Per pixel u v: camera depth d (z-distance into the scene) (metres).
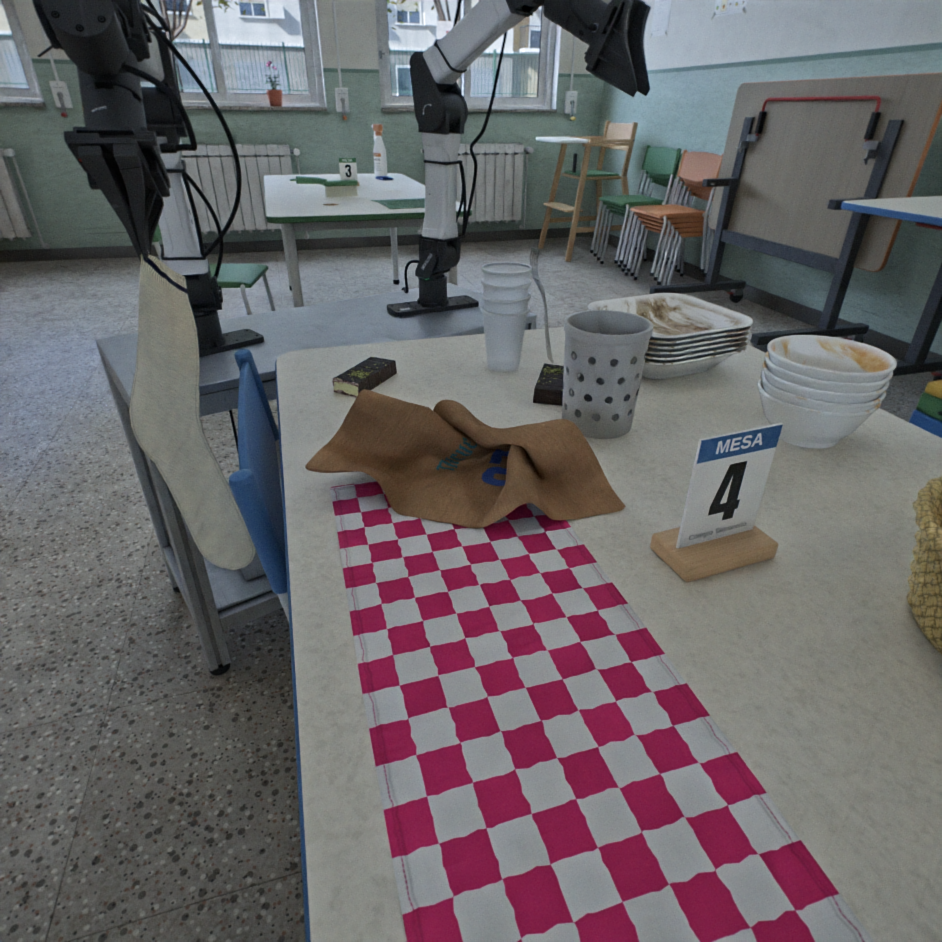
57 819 1.011
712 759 0.395
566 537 0.598
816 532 0.609
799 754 0.401
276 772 1.081
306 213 2.372
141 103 0.663
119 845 0.976
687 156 3.838
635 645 0.478
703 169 3.707
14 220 4.268
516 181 5.062
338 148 4.706
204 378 1.024
